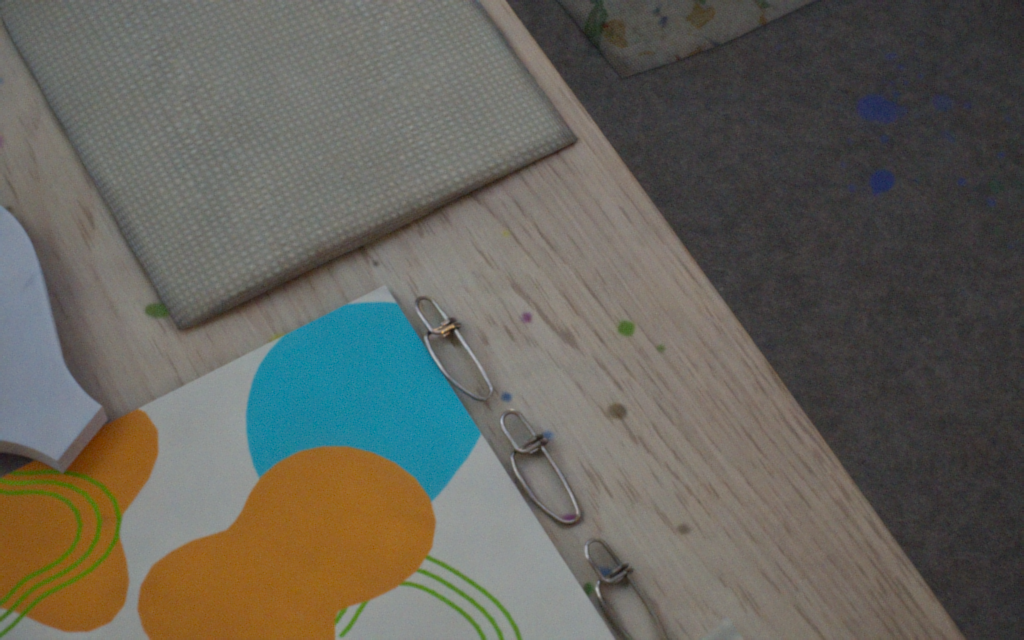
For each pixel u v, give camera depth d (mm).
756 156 1808
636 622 659
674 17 1871
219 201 715
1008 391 1712
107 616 650
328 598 656
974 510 1663
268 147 725
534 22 1866
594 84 1837
